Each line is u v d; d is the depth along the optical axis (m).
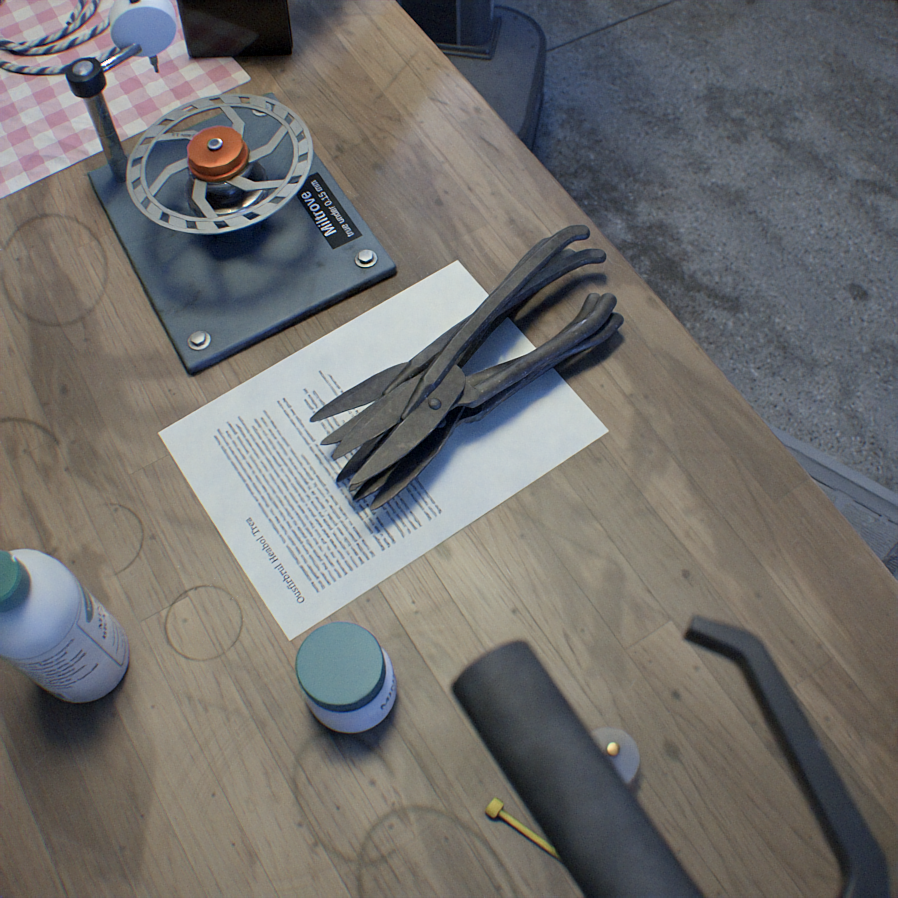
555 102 2.310
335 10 1.118
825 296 2.045
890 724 0.721
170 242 0.923
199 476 0.813
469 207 0.969
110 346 0.876
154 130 0.884
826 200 2.182
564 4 2.498
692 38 2.446
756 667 0.334
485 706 0.320
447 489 0.815
